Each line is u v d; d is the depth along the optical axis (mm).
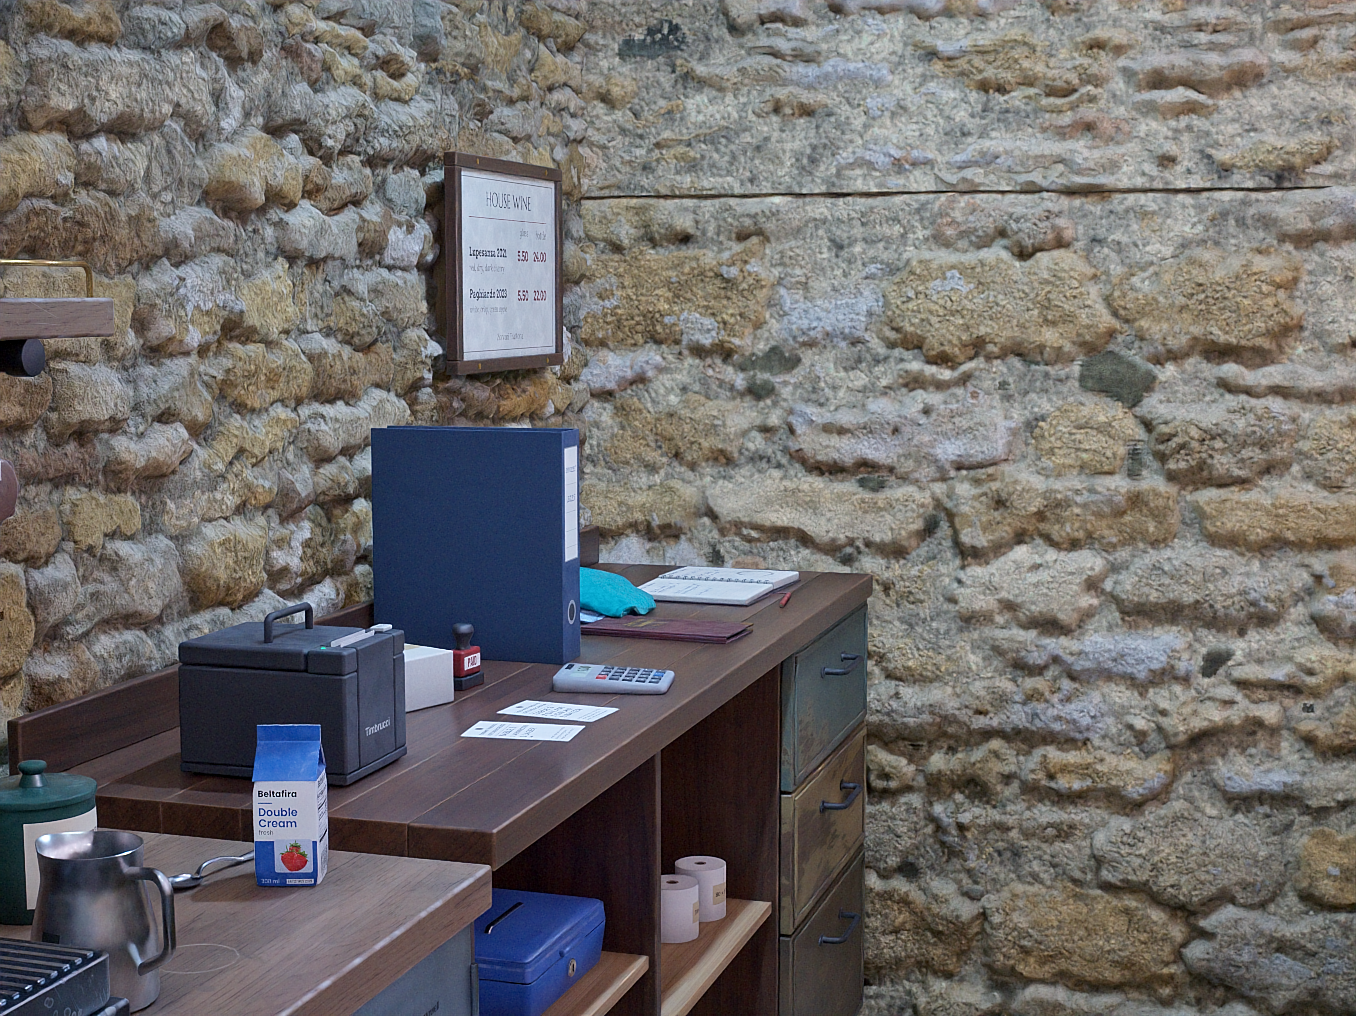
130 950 1347
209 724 2017
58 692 2107
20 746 1975
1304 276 3330
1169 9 3346
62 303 1674
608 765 2137
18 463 2050
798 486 3617
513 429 2706
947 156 3491
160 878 1336
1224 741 3452
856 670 3449
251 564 2510
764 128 3575
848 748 3385
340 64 2718
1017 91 3438
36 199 2072
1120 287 3411
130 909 1351
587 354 3726
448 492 2676
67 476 2142
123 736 2155
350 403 2804
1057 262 3425
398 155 2899
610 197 3693
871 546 3607
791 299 3597
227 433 2460
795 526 3629
